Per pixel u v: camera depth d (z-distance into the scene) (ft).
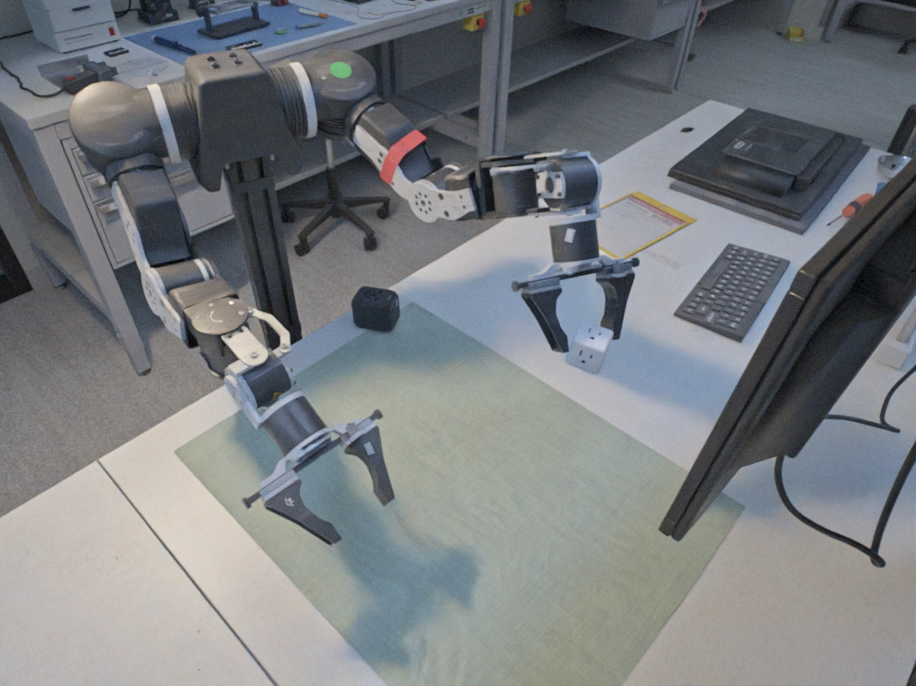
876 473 2.814
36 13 6.093
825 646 2.247
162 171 2.686
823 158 4.710
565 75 14.207
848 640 2.262
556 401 3.120
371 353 3.365
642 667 2.192
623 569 2.461
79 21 6.118
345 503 2.674
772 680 2.161
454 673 2.170
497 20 8.466
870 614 2.334
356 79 2.937
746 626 2.300
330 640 2.252
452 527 2.594
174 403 6.725
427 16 7.551
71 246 7.249
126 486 2.729
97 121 2.570
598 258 2.450
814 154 4.694
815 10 16.151
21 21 6.680
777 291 3.812
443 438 2.940
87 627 2.274
